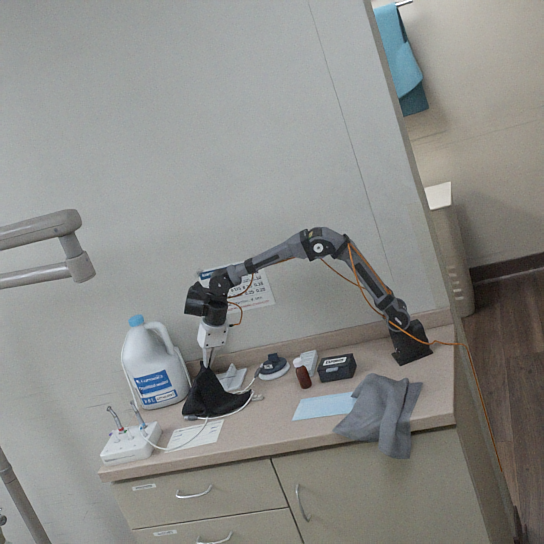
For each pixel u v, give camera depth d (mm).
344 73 2037
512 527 2487
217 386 2228
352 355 2178
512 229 4311
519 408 3281
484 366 3662
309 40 2022
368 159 2114
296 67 2055
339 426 1948
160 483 2134
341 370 2145
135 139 2224
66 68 2182
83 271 2009
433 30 3987
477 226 4343
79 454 2726
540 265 4349
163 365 2321
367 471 1984
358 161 2122
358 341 2319
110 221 2343
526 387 3400
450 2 3920
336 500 2039
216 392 2225
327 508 2055
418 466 1948
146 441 2131
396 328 2086
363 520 2047
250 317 2377
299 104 2092
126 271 2400
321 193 2178
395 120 2059
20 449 2771
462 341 2326
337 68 2036
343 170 2140
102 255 2395
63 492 2811
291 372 2296
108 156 2261
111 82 2172
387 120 2063
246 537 2149
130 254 2374
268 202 2220
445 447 1911
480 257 4410
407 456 1901
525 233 4305
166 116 2179
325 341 2341
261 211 2235
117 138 2234
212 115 2152
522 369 3535
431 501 1981
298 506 2072
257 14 2022
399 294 2251
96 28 2120
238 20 2037
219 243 2300
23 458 2785
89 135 2247
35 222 1985
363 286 2263
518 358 3628
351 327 2313
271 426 2060
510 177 4202
